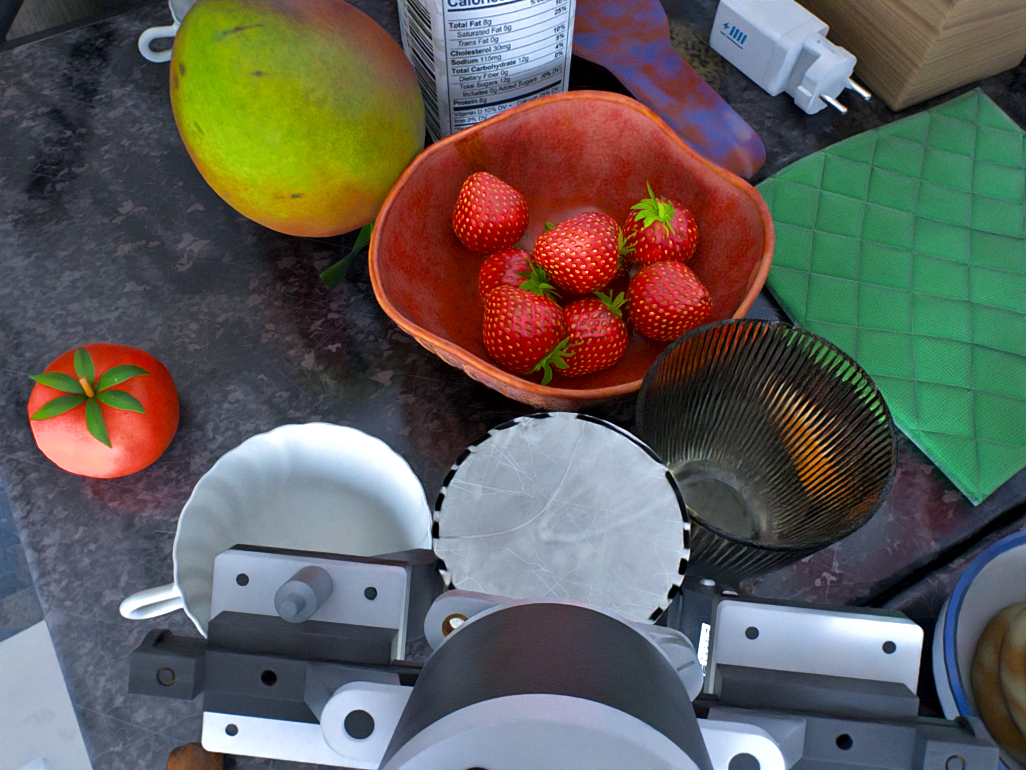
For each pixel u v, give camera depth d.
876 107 0.490
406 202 0.375
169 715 0.324
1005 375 0.399
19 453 0.375
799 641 0.185
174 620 0.342
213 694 0.185
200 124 0.324
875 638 0.183
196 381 0.394
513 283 0.373
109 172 0.453
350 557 0.198
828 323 0.410
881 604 0.354
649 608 0.238
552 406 0.339
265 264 0.427
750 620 0.185
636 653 0.147
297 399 0.391
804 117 0.485
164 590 0.309
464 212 0.381
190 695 0.178
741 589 0.353
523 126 0.400
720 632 0.185
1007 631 0.309
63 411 0.337
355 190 0.356
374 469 0.344
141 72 0.490
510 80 0.416
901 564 0.360
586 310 0.368
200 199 0.446
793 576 0.356
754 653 0.185
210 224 0.438
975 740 0.171
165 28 0.451
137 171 0.454
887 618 0.186
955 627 0.299
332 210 0.360
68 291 0.416
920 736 0.172
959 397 0.392
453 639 0.159
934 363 0.400
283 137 0.323
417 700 0.139
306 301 0.417
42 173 0.452
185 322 0.409
